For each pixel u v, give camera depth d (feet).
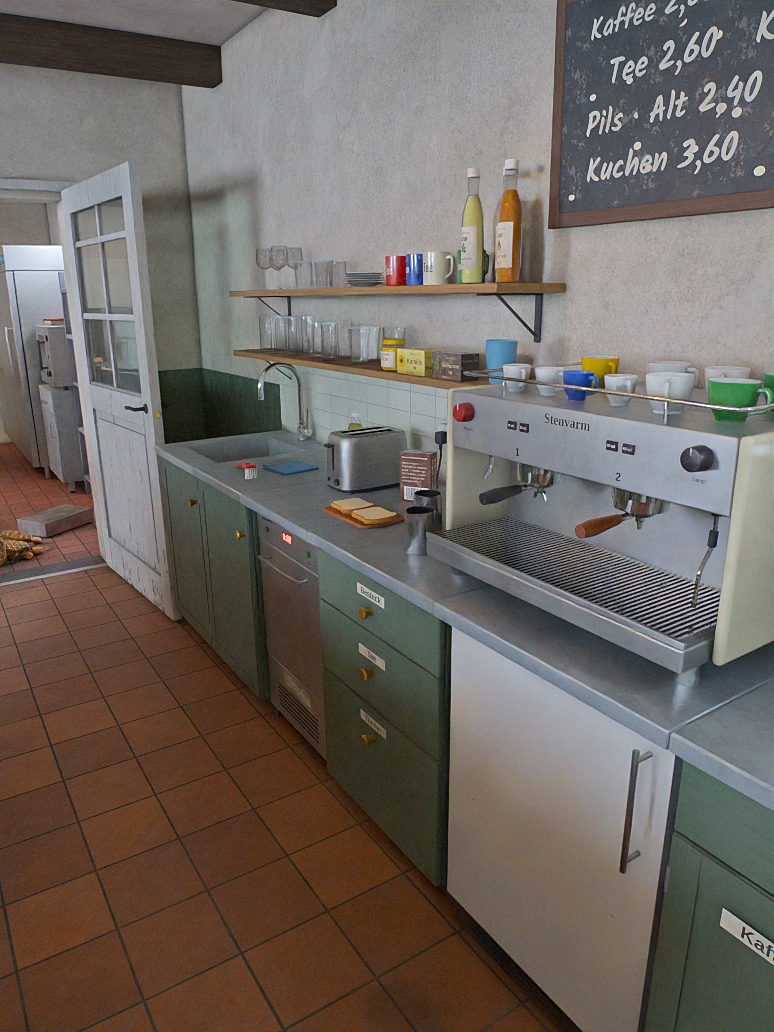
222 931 6.014
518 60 6.418
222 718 9.114
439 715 5.553
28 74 11.873
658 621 4.022
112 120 12.721
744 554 3.716
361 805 6.967
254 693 9.011
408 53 7.667
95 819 7.339
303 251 10.328
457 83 7.122
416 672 5.702
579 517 5.354
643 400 4.820
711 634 3.945
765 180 4.741
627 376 4.650
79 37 10.435
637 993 4.284
